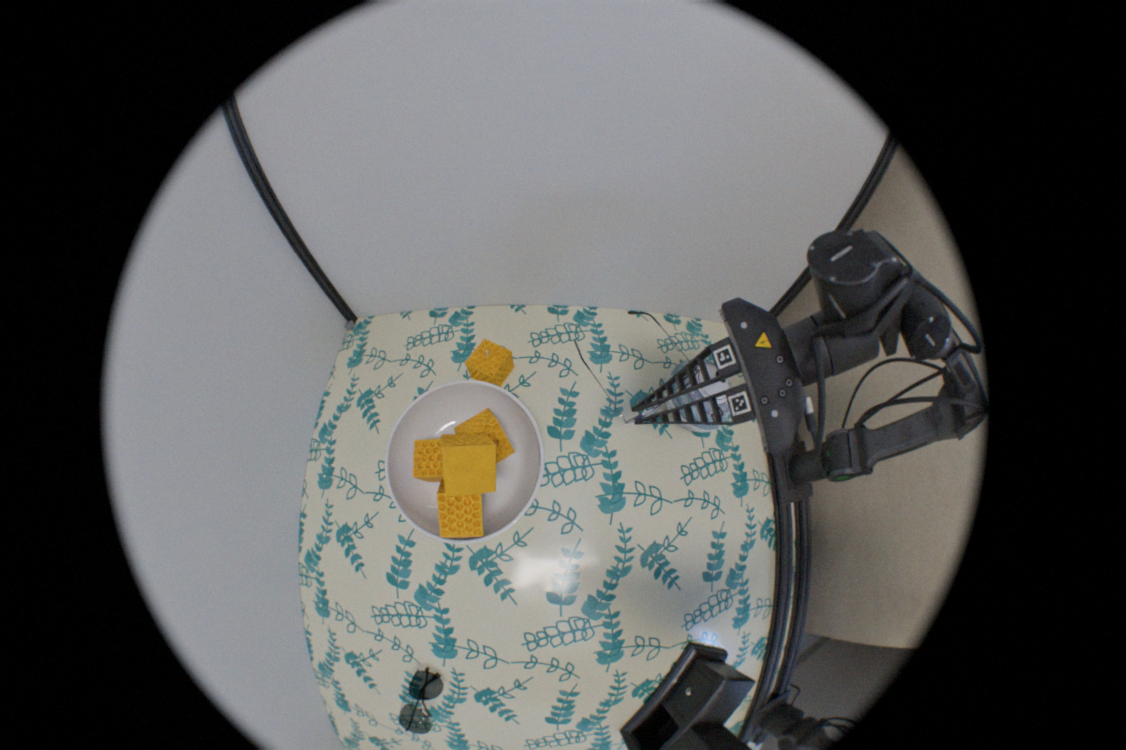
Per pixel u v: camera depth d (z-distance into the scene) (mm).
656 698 228
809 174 143
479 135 208
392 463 332
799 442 388
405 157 217
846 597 198
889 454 145
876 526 190
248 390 243
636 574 342
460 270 440
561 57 103
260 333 257
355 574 319
